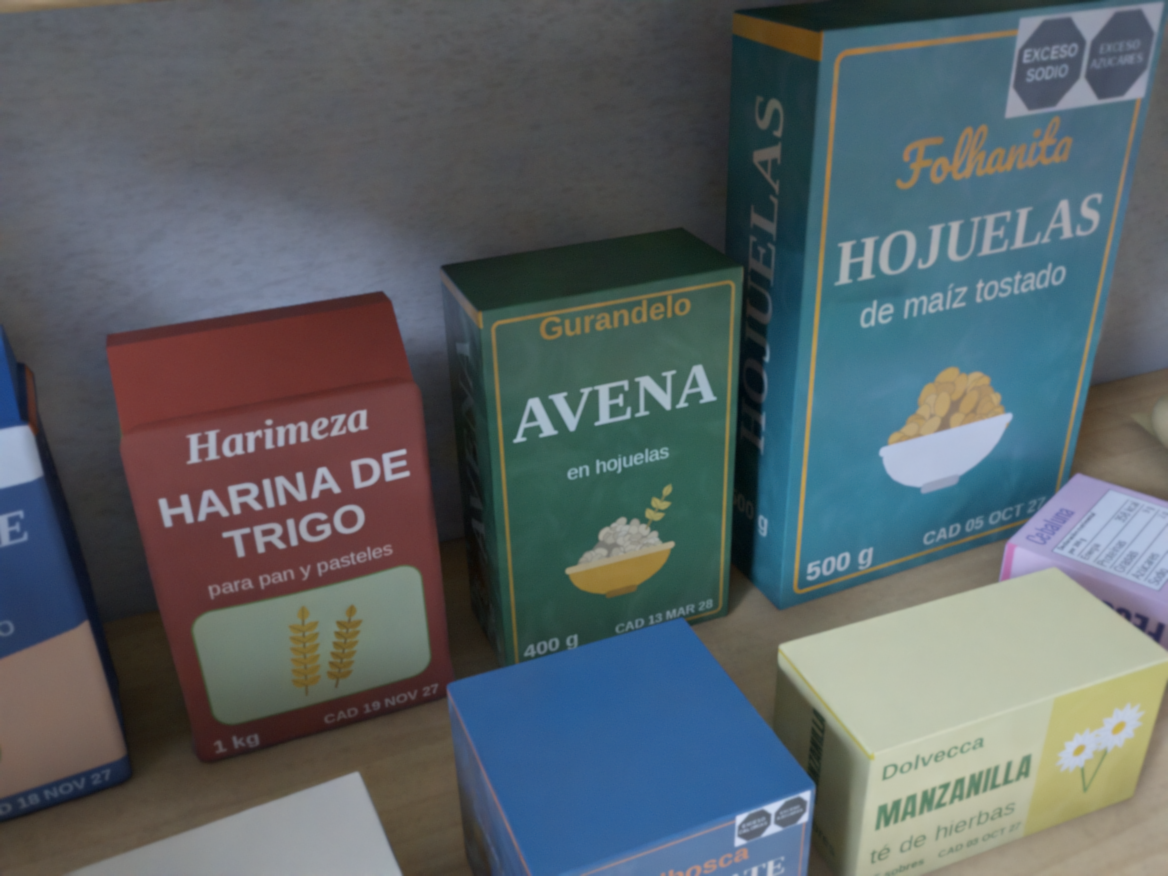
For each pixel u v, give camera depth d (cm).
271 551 44.7
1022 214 52.2
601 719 38.0
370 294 46.6
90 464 55.4
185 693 46.7
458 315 47.5
